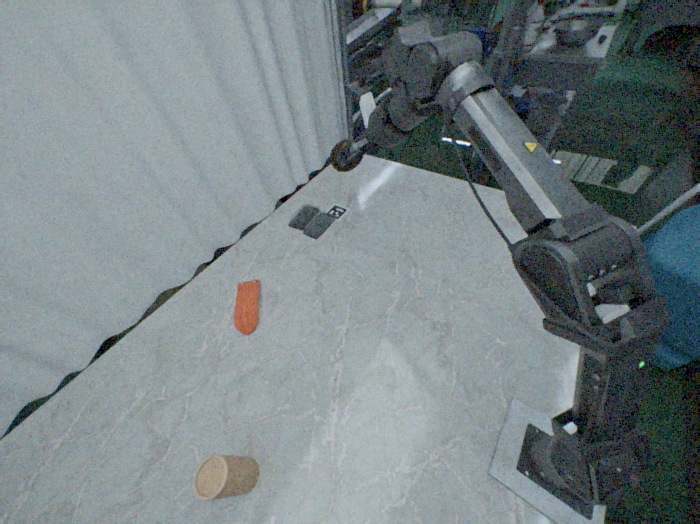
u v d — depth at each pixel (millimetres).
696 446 1057
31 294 527
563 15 2091
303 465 472
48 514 470
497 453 444
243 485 419
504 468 431
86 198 522
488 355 552
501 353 552
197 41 565
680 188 1936
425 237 779
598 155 2286
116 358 647
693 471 1014
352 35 2846
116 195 562
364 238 805
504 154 274
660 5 3070
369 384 543
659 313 238
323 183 1011
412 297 659
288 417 523
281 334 636
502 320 596
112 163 548
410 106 394
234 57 654
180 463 495
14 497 491
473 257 714
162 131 576
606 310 256
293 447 490
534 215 265
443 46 304
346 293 688
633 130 2458
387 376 549
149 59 524
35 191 479
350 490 443
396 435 484
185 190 678
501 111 288
